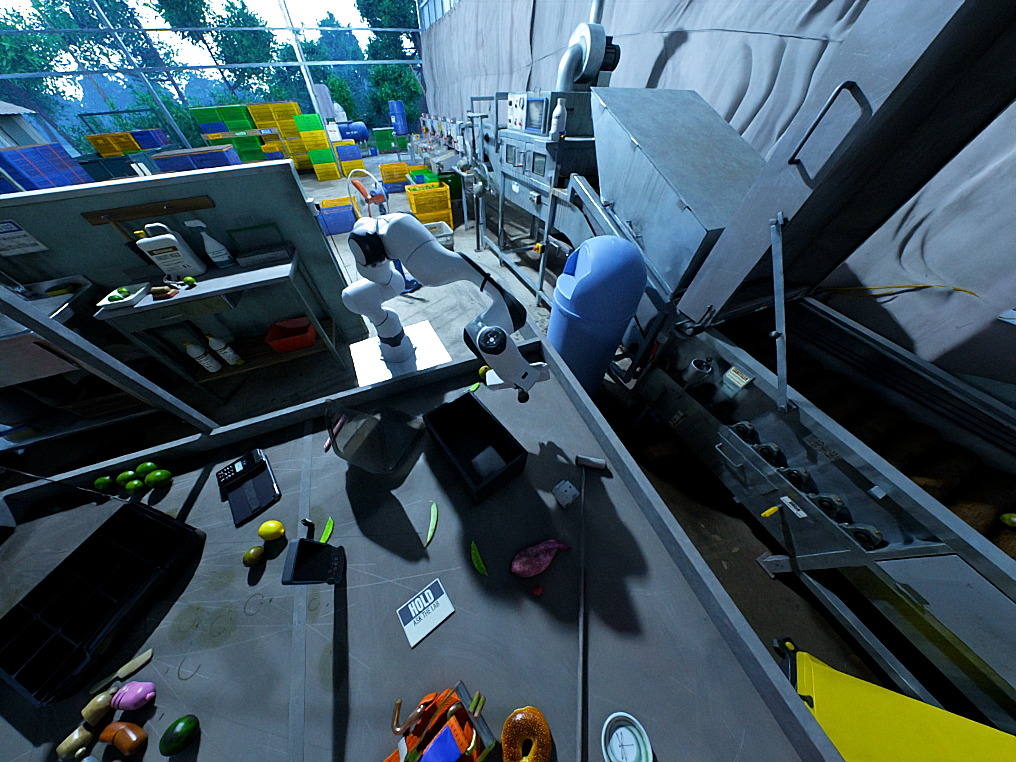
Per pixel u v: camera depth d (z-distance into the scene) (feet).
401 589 2.089
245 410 6.138
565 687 1.715
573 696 1.686
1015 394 3.953
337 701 1.672
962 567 2.205
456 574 2.159
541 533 2.359
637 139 4.032
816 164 2.322
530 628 1.925
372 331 8.055
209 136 20.192
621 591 2.063
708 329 3.902
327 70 45.258
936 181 3.943
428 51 23.093
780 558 3.743
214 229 4.916
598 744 1.546
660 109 4.521
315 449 2.921
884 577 2.719
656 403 5.212
